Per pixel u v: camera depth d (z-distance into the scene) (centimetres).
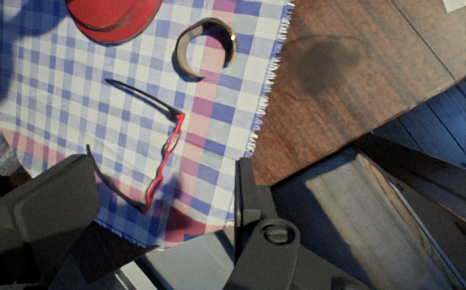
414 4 18.3
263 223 6.6
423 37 18.4
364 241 49.2
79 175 9.6
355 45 20.1
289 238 6.4
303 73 21.8
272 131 23.5
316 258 6.2
